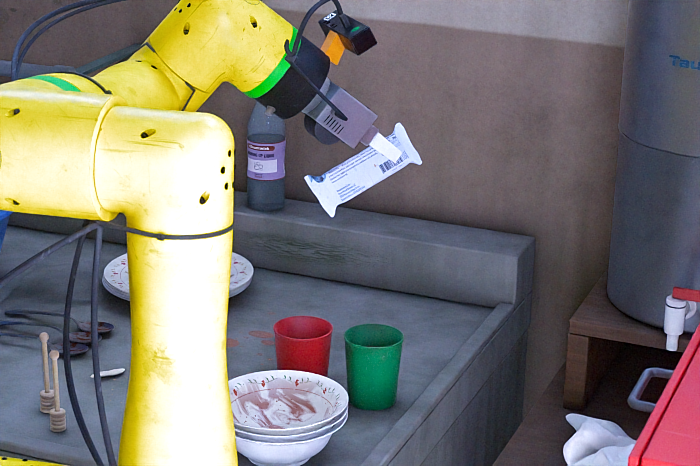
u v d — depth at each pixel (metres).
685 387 1.295
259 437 1.937
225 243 1.576
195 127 1.535
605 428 2.096
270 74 1.975
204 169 1.533
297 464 1.992
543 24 2.434
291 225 2.570
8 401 2.146
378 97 2.575
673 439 1.209
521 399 2.594
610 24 2.394
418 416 2.099
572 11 2.410
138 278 1.572
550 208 2.522
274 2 2.593
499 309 2.442
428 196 2.596
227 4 1.937
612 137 2.448
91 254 2.662
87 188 1.540
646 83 2.119
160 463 1.602
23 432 2.064
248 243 2.611
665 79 2.091
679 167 2.115
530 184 2.522
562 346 2.588
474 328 2.407
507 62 2.474
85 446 2.032
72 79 1.711
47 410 2.114
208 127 1.539
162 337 1.578
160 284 1.560
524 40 2.453
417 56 2.528
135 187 1.539
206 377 1.599
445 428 2.212
